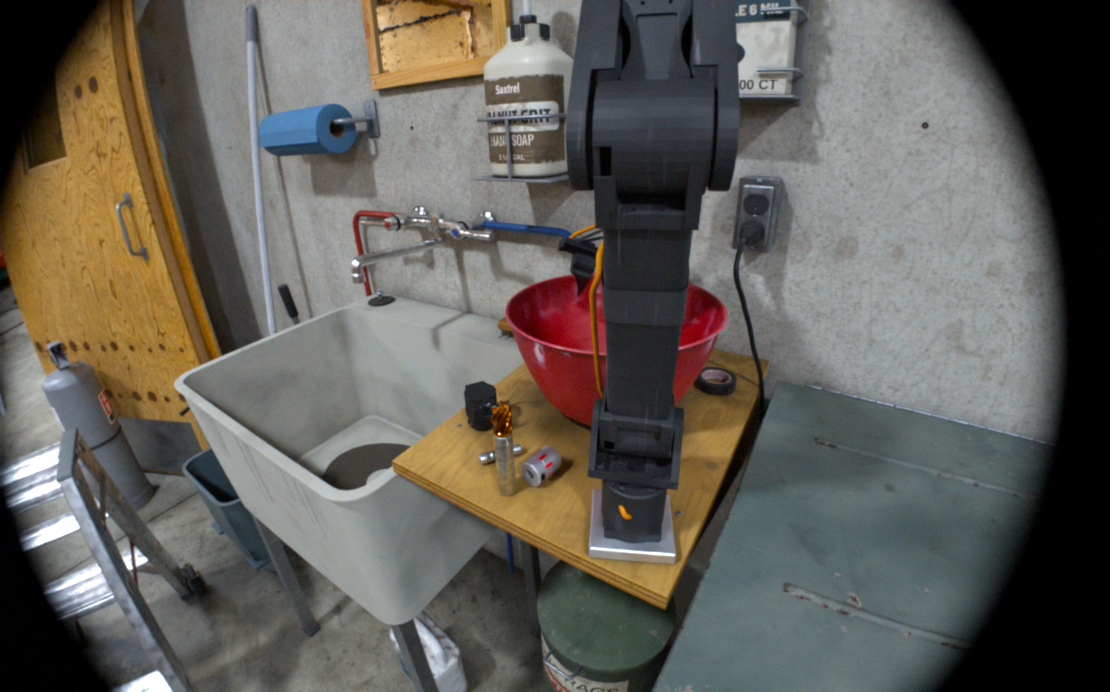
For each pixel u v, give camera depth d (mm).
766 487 499
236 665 1169
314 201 1326
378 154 1105
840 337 688
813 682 310
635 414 389
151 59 1639
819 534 435
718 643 349
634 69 264
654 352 333
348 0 975
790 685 311
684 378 538
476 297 1100
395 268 1230
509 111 707
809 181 635
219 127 1494
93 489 912
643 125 226
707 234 748
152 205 1387
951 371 610
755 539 438
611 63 239
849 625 347
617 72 273
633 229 268
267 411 1063
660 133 224
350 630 1281
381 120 1057
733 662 333
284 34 1136
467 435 624
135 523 1080
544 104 686
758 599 380
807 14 550
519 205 933
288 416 1109
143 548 1111
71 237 1448
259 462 737
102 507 858
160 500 1765
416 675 825
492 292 1065
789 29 517
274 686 1122
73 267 1501
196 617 1299
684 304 301
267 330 1845
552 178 726
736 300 761
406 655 805
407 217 1048
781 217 675
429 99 957
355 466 1117
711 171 247
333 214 1297
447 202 1038
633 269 288
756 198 639
